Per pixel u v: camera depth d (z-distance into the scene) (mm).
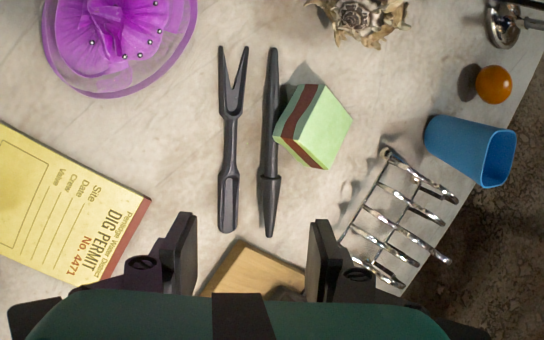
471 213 1015
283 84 373
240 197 392
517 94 552
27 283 320
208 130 356
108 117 313
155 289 113
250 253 397
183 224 155
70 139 304
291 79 375
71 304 88
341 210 455
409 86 442
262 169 393
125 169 333
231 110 357
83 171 310
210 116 352
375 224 489
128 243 356
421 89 452
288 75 372
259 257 403
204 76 338
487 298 949
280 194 412
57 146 300
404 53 424
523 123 1016
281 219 422
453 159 430
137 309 89
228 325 83
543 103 1006
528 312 868
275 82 358
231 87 352
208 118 352
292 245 441
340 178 439
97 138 314
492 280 952
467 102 498
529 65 548
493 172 435
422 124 471
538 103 1012
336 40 355
